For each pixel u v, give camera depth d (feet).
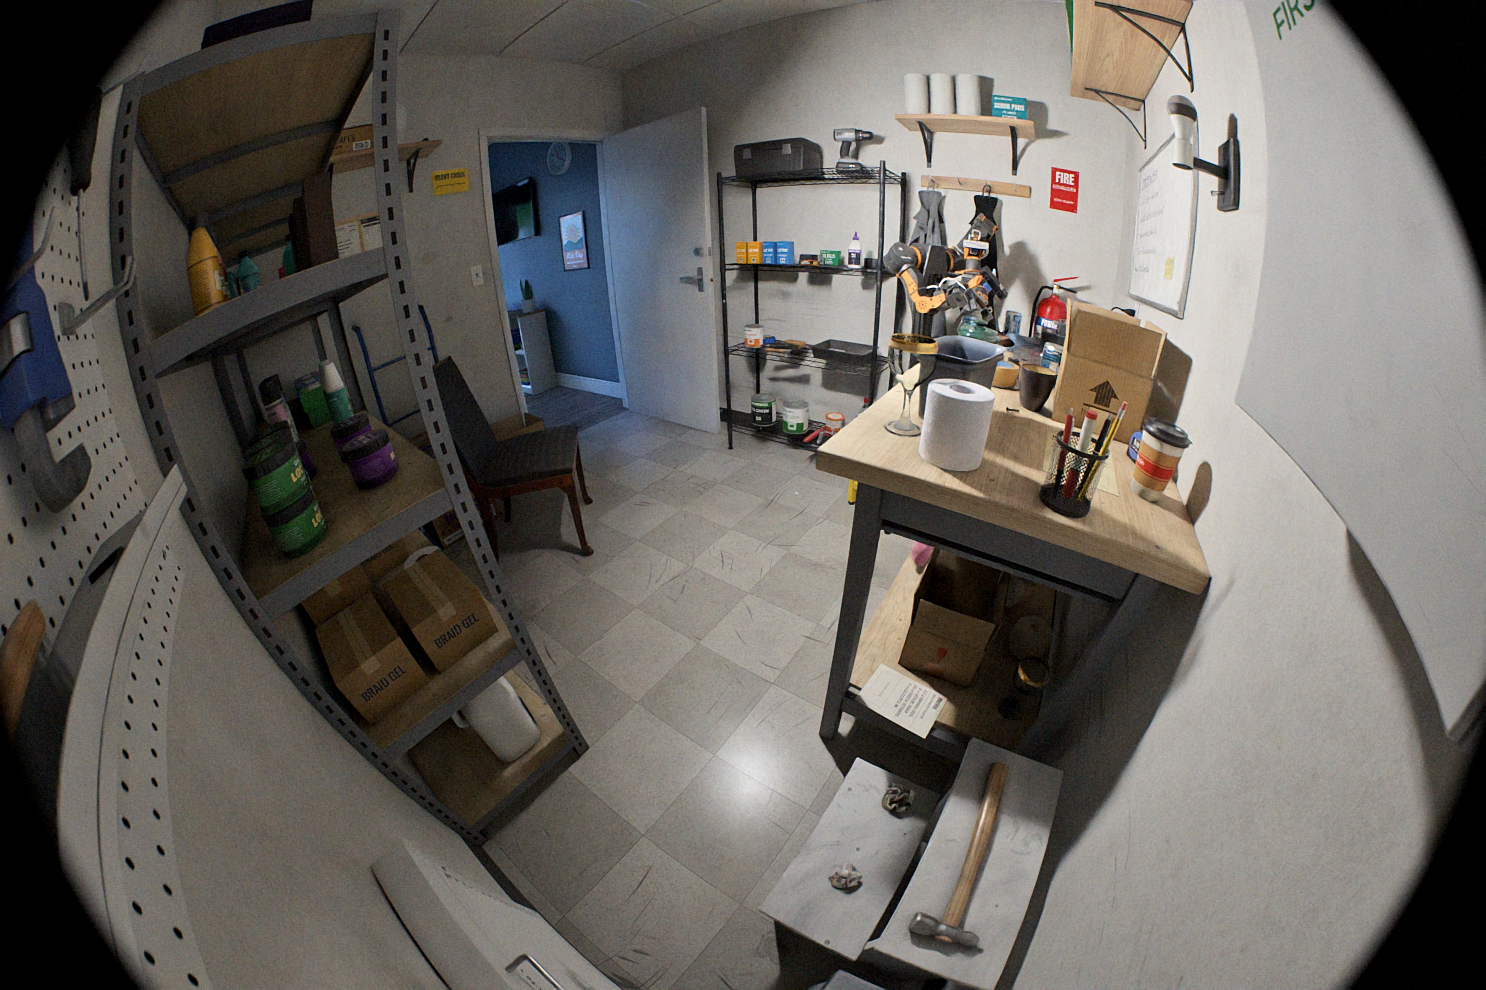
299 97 1.027
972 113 4.273
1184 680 1.294
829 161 6.244
